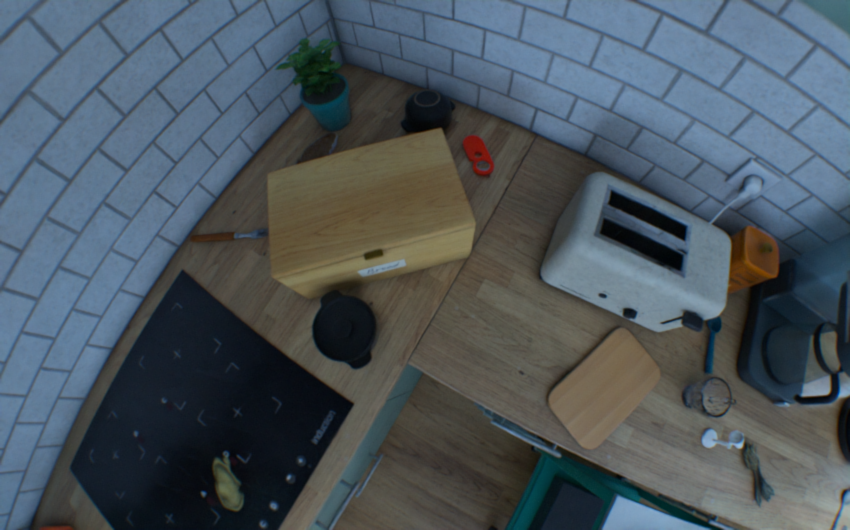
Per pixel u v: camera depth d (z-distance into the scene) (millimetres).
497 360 571
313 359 572
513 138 754
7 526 322
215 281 628
